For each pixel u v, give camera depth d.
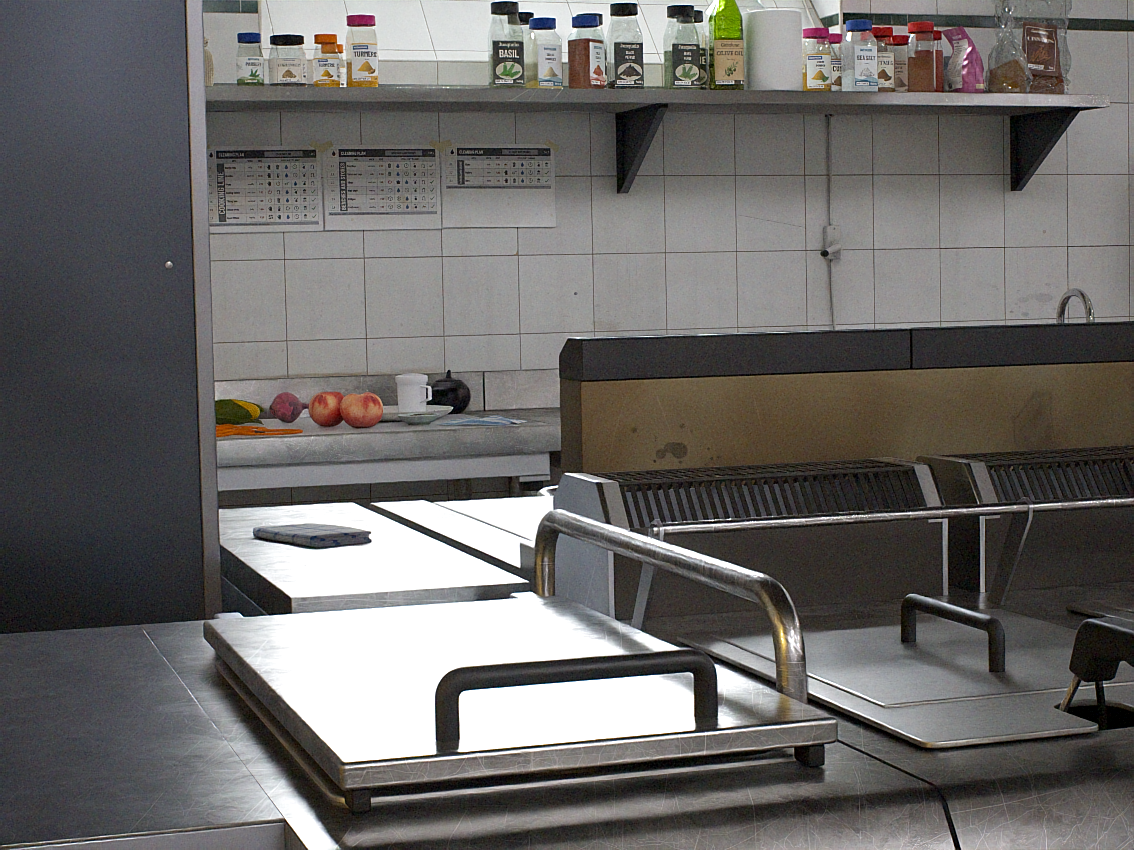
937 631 1.814
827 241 5.510
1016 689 1.553
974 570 2.095
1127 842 1.309
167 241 2.363
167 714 1.574
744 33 5.150
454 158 5.210
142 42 2.341
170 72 2.353
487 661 1.582
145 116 2.347
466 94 4.863
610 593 1.963
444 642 1.670
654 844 1.230
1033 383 2.410
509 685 1.319
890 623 1.862
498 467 4.586
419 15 5.285
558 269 5.314
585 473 2.083
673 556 1.659
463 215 5.224
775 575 2.014
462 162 5.217
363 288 5.161
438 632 1.718
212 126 5.022
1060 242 5.760
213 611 2.403
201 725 1.532
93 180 2.334
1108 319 5.822
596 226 5.339
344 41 5.156
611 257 5.356
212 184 5.028
